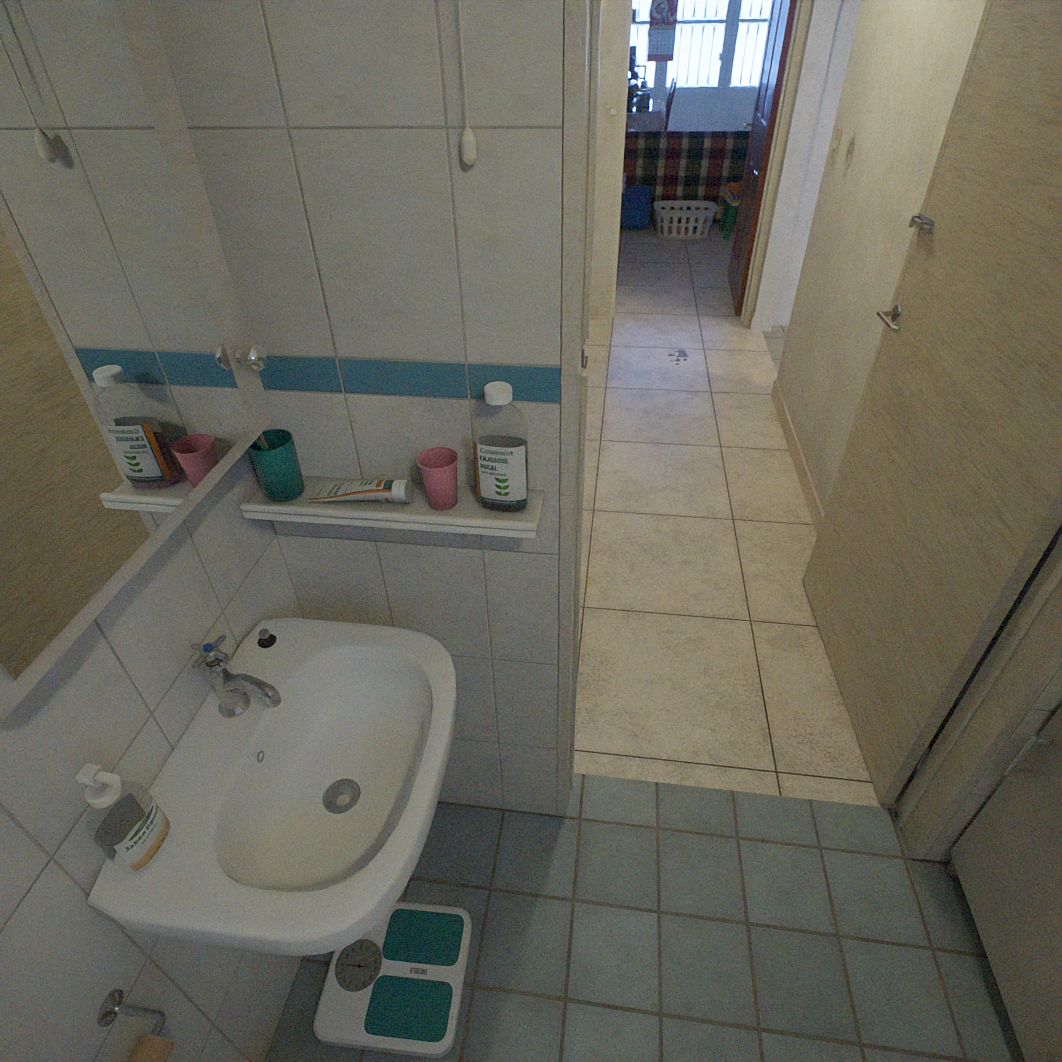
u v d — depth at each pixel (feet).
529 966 4.786
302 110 2.622
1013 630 4.205
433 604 4.266
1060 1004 3.825
